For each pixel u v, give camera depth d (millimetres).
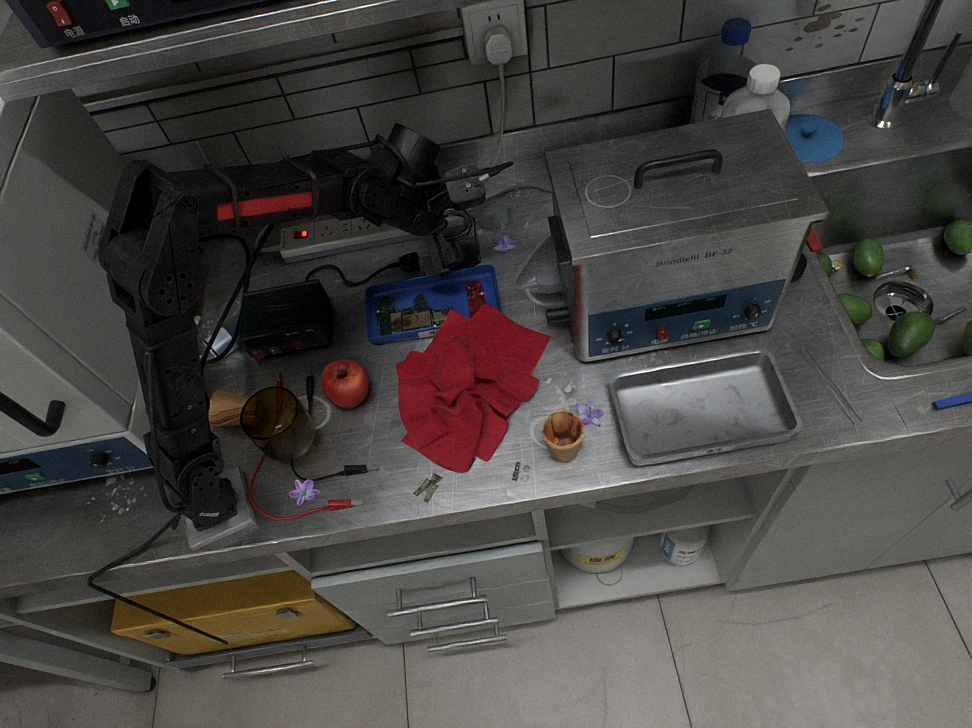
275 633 1426
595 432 880
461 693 1520
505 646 1560
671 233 741
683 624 1531
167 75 972
